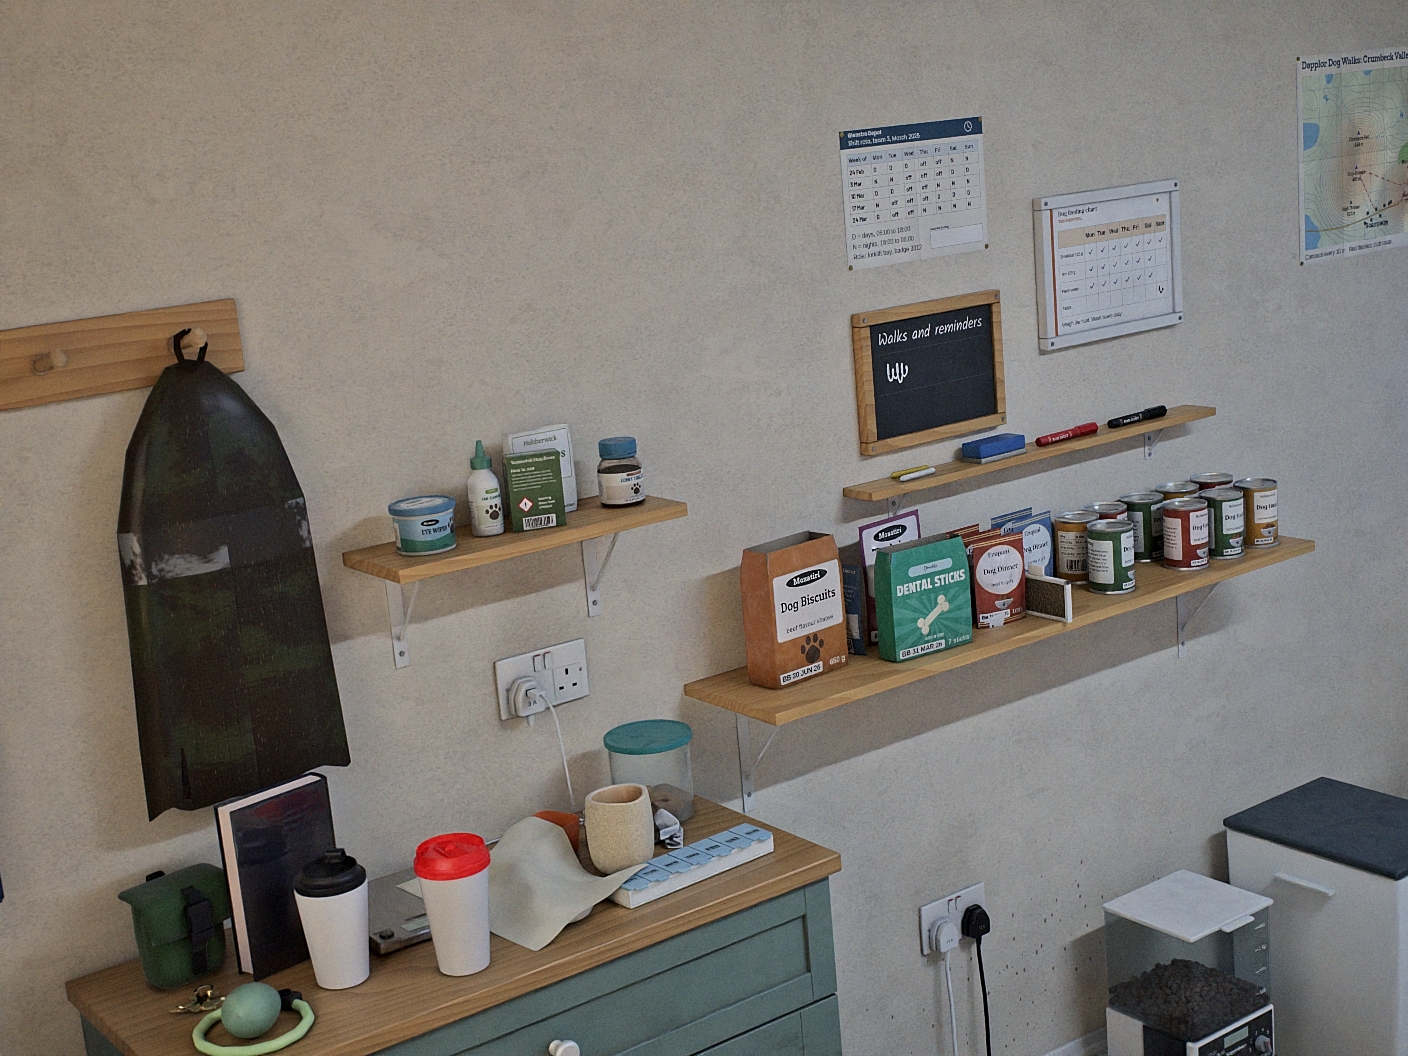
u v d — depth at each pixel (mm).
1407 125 3743
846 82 2917
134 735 2390
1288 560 3701
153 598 2302
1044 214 3168
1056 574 3310
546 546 2520
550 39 2609
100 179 2278
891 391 3029
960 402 3119
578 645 2752
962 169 3077
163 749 2335
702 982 2452
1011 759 3320
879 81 2955
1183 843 3624
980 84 3078
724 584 2904
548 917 2365
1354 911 3402
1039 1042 3457
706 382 2836
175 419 2297
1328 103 3593
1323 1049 3528
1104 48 3231
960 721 3235
